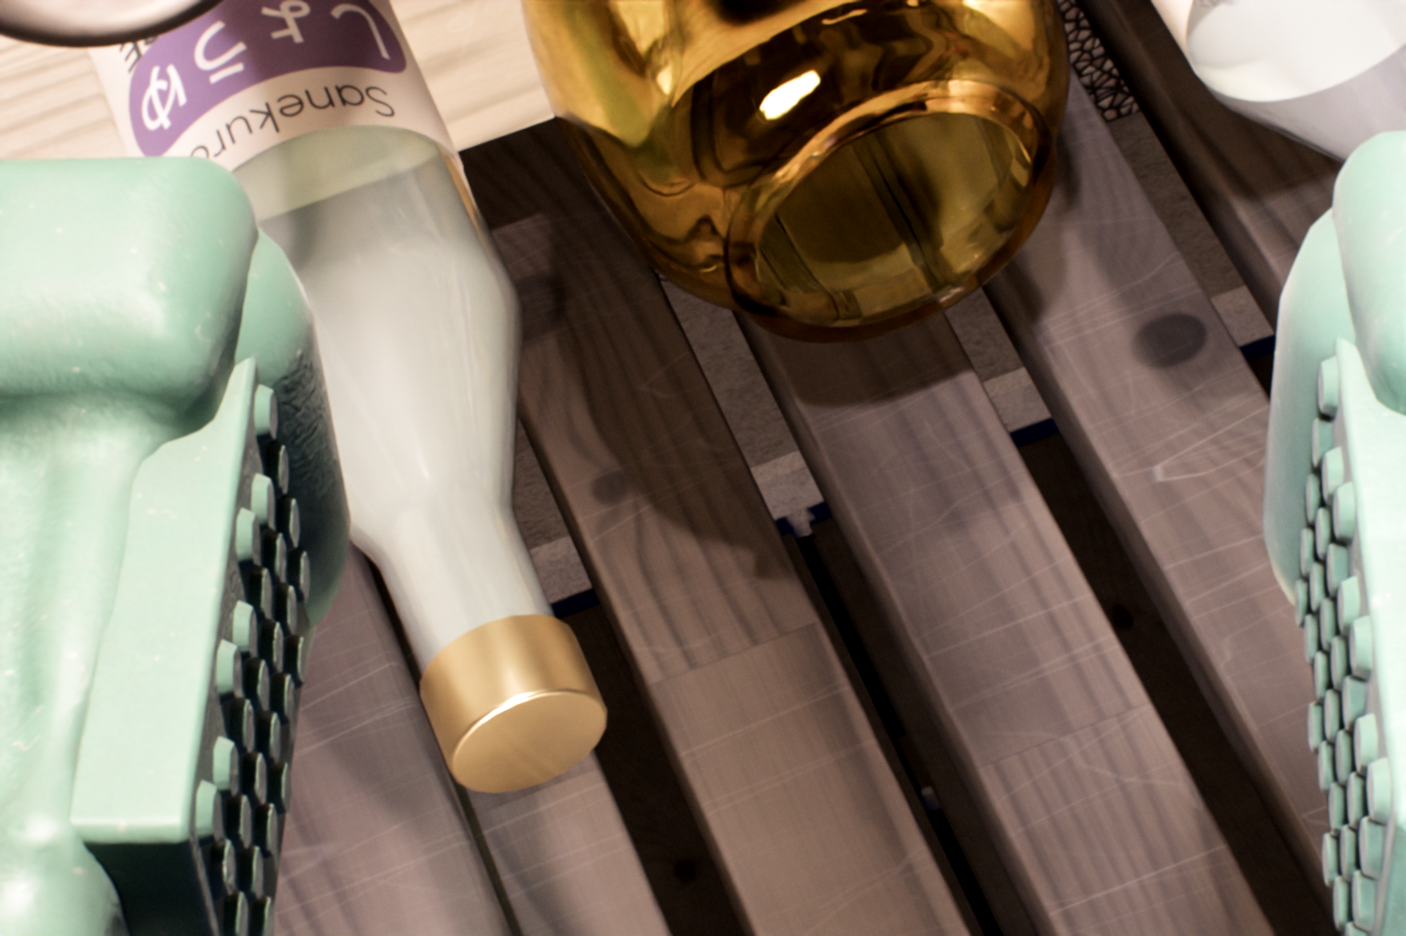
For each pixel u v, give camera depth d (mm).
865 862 817
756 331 909
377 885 798
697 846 2832
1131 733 830
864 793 827
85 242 178
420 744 818
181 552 174
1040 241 913
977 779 830
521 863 823
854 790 827
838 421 886
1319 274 182
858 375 894
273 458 186
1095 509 2977
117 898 166
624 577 866
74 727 168
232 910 172
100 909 165
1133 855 812
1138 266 906
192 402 178
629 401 895
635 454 886
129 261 178
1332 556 177
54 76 814
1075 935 802
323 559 196
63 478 178
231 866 170
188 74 723
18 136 824
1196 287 900
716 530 871
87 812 164
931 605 854
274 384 185
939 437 881
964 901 2784
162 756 166
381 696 826
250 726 176
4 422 179
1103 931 802
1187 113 931
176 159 182
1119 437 877
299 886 800
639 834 2842
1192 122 929
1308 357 183
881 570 861
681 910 2801
